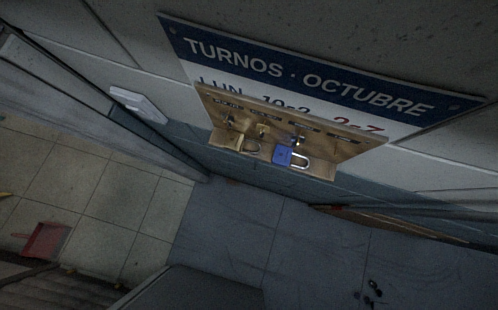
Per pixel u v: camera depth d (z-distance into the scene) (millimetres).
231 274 1532
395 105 193
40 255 1544
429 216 477
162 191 1649
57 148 1709
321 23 143
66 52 326
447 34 129
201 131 525
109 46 262
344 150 318
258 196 1650
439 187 384
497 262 1579
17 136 1725
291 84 210
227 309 1116
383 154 317
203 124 459
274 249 1571
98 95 455
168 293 1110
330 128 262
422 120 203
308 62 174
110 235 1578
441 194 420
